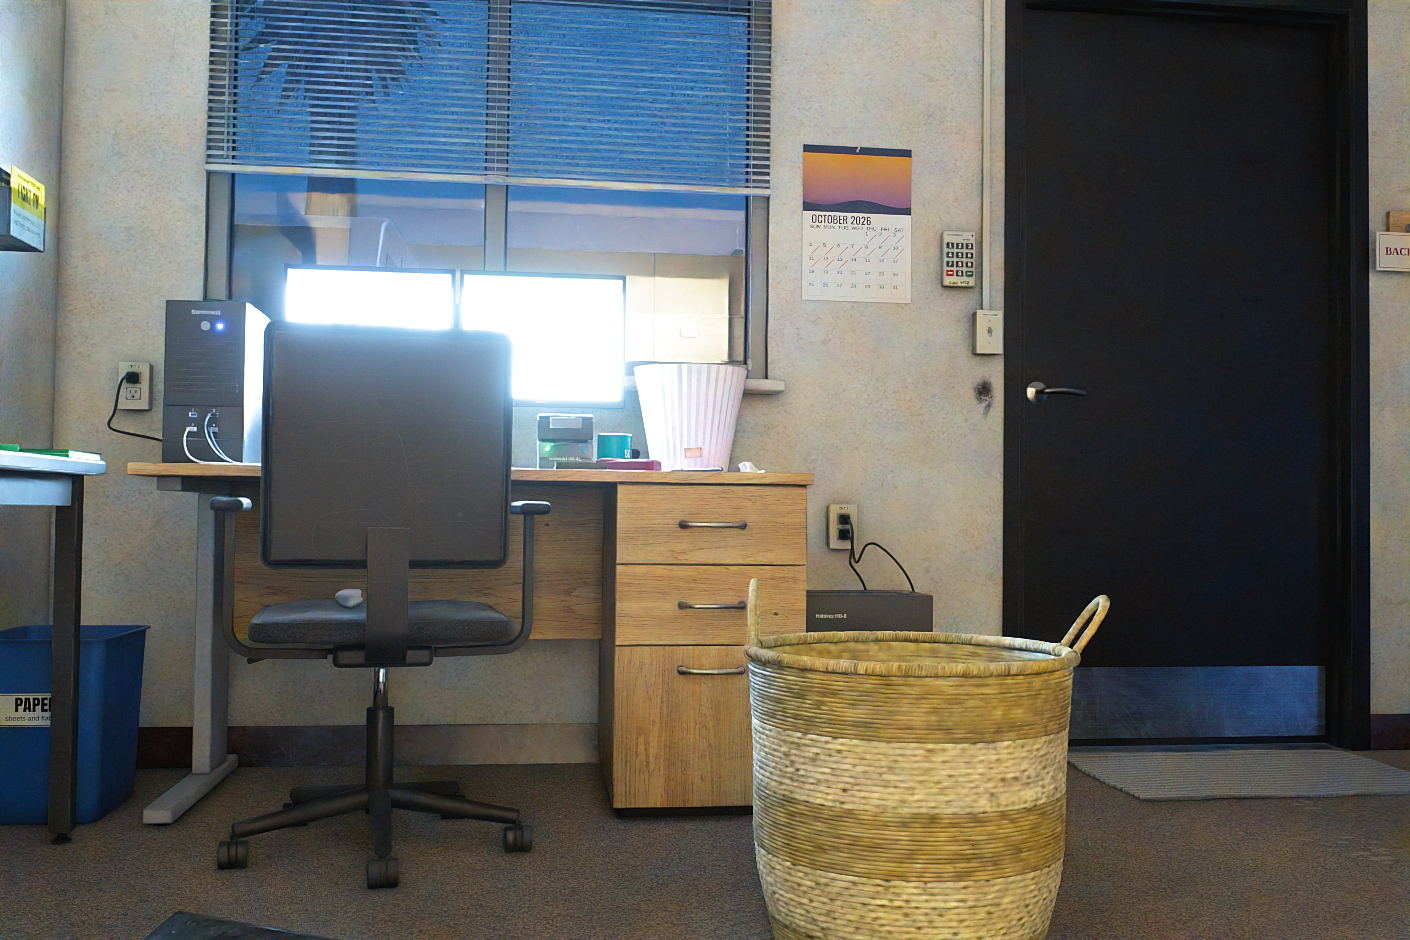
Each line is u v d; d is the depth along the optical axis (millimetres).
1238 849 2606
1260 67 3845
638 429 3481
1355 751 3721
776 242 3546
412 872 2376
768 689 1828
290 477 2252
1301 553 3820
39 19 3136
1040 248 3736
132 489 3301
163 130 3335
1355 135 3785
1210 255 3807
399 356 2289
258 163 3324
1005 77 3644
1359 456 3759
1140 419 3763
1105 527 3739
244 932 1592
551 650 3433
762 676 1845
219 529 3085
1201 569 3776
